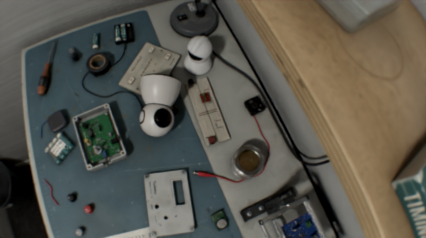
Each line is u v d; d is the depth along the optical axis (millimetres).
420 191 112
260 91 629
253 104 608
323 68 159
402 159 142
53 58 593
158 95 505
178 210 493
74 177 495
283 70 172
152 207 488
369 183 133
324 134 152
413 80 171
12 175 1028
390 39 184
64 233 447
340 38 173
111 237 461
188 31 653
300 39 165
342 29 177
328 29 174
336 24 178
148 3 715
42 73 552
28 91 550
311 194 553
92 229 461
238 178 546
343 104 150
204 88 608
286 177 561
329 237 519
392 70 170
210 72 638
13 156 1119
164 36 662
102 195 491
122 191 501
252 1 176
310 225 414
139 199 500
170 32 670
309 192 554
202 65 606
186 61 615
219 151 564
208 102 596
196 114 581
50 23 598
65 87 568
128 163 524
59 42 614
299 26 170
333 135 144
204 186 529
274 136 595
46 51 599
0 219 1013
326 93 151
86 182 496
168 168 533
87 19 659
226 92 622
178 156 545
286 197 428
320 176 554
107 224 471
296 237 411
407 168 134
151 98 507
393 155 142
